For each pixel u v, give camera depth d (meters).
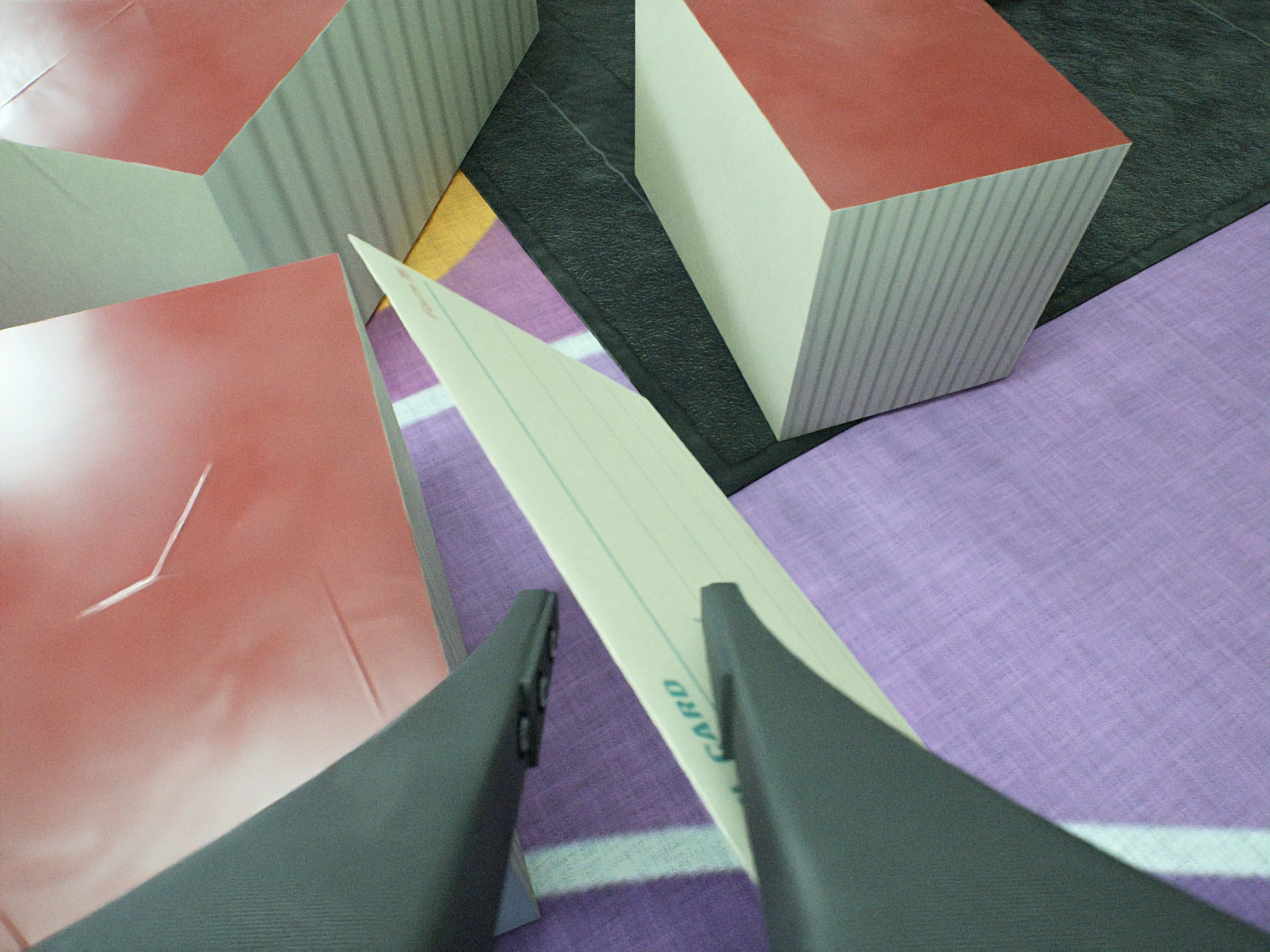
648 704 0.095
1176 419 0.294
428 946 0.051
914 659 0.245
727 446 0.282
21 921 0.125
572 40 0.410
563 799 0.223
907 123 0.228
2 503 0.164
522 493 0.113
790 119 0.228
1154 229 0.343
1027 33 0.419
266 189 0.240
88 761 0.138
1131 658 0.246
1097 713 0.237
